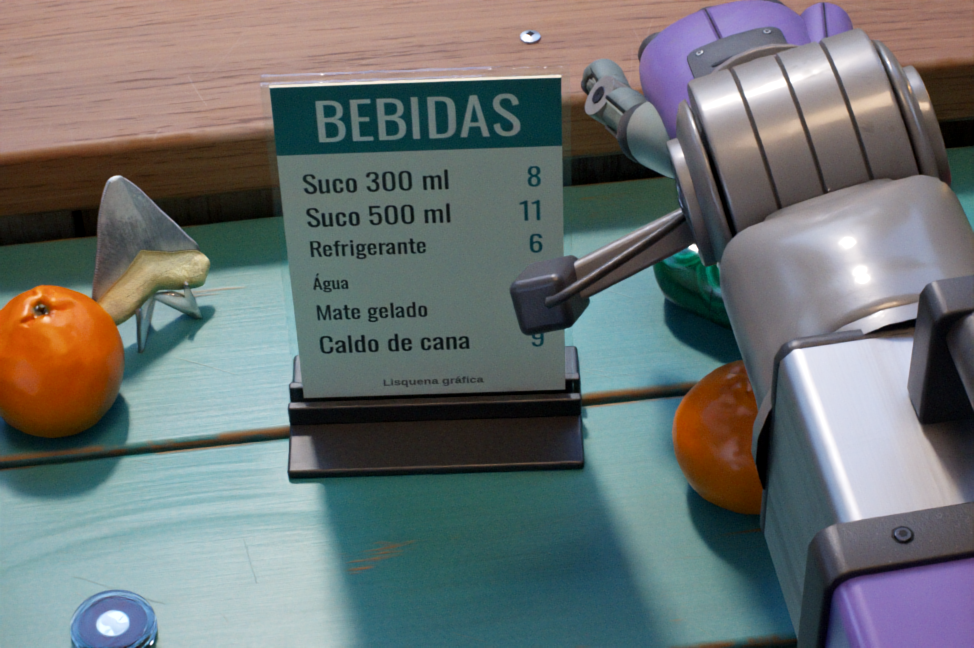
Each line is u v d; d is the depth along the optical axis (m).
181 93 1.042
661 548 0.919
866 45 0.707
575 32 1.064
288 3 1.086
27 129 1.029
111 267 0.985
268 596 0.908
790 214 0.682
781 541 0.654
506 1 1.082
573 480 0.945
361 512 0.937
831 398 0.613
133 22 1.080
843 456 0.600
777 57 0.722
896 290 0.641
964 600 0.558
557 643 0.888
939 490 0.592
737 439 0.901
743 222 0.699
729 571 0.910
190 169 1.033
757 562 0.913
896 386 0.616
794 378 0.621
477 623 0.896
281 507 0.940
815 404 0.613
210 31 1.073
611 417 0.969
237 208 1.076
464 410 0.961
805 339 0.627
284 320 1.014
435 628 0.895
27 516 0.940
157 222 0.993
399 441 0.957
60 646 0.894
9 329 0.945
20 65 1.061
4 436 0.971
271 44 1.065
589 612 0.898
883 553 0.566
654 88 0.875
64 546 0.929
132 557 0.924
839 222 0.664
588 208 1.058
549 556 0.918
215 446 0.965
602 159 1.083
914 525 0.572
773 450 0.649
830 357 0.623
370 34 1.068
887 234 0.657
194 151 1.027
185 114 1.032
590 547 0.921
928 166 0.701
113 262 0.985
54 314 0.947
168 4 1.088
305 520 0.935
